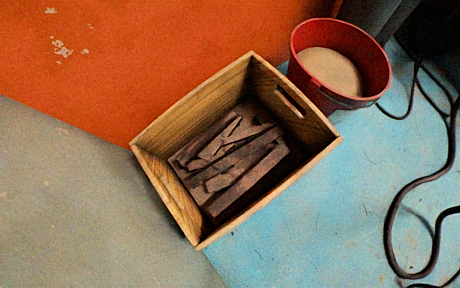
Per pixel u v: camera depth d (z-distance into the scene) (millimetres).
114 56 237
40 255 129
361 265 405
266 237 494
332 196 453
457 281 272
